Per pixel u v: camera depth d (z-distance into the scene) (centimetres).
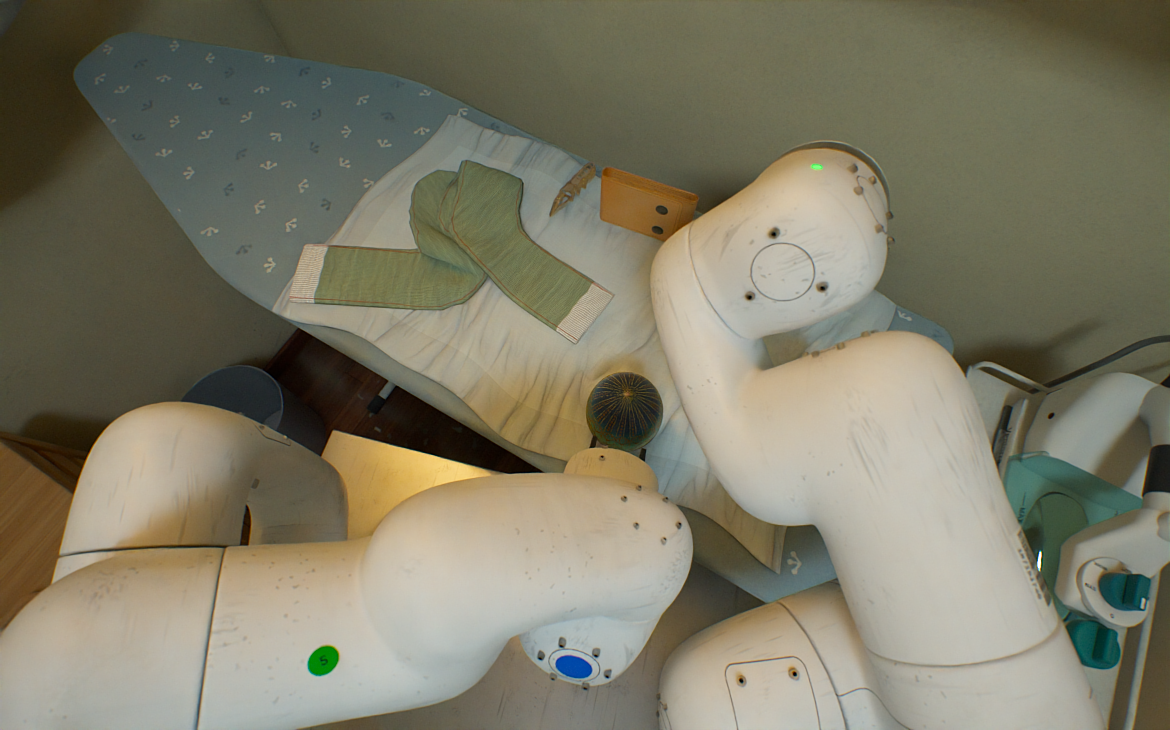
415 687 24.3
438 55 86.0
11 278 86.6
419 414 149.2
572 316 62.2
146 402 119.6
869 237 23.9
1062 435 52.0
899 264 73.1
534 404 59.2
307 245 65.1
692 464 56.8
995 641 21.0
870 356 23.8
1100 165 50.7
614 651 29.2
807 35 54.5
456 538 23.3
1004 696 20.7
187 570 22.3
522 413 58.8
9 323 89.3
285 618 22.3
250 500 43.6
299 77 76.3
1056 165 52.6
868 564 23.3
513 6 70.4
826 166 24.7
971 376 63.0
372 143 72.2
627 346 61.8
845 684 28.3
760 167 71.5
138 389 116.3
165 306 112.6
